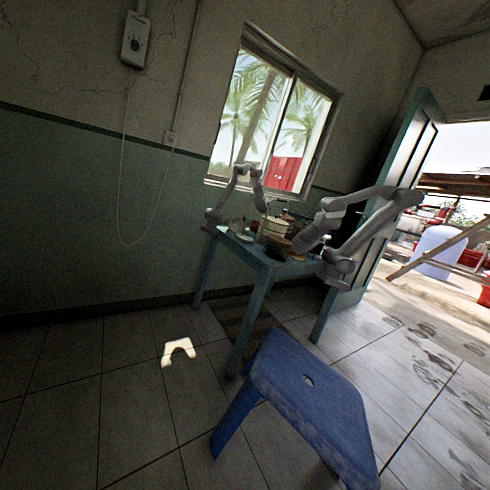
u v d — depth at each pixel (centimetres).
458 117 143.3
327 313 114.7
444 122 146.1
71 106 73.9
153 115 87.5
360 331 141.2
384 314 171.8
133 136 86.4
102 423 64.4
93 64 73.2
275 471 62.3
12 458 53.6
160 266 112.6
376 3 126.5
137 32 72.1
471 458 77.9
